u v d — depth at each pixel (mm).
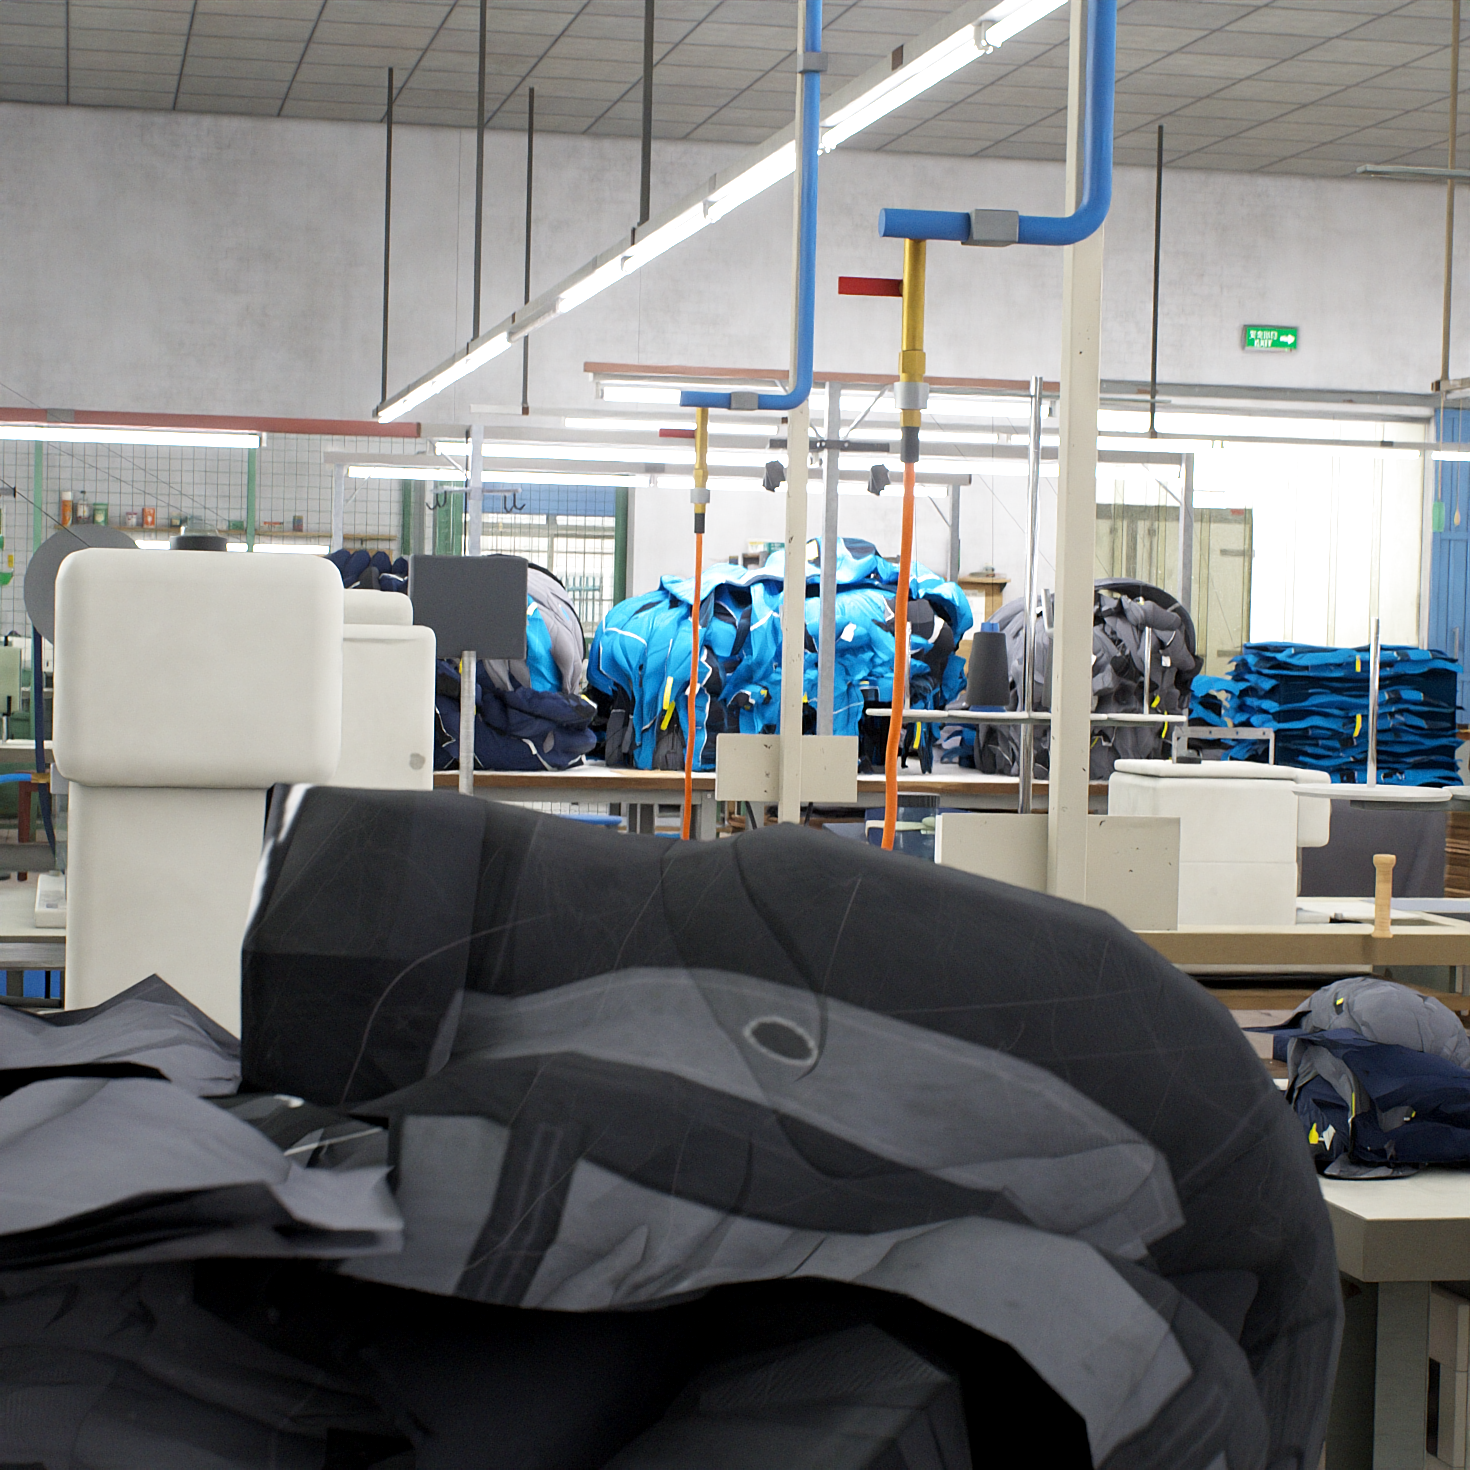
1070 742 2468
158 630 1874
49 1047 919
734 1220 593
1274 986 4260
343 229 18674
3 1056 883
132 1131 526
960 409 8290
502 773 7996
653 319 19066
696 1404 618
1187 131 18270
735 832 13267
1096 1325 602
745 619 8335
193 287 18510
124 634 1870
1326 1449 2366
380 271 18726
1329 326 19937
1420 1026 2225
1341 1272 2364
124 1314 630
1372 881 10642
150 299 18463
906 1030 633
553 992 642
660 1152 592
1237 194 19784
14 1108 542
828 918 649
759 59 16325
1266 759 10836
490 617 4037
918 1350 602
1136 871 2509
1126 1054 654
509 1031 639
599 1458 609
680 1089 606
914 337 2456
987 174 19454
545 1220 578
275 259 18600
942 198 19402
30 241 18314
